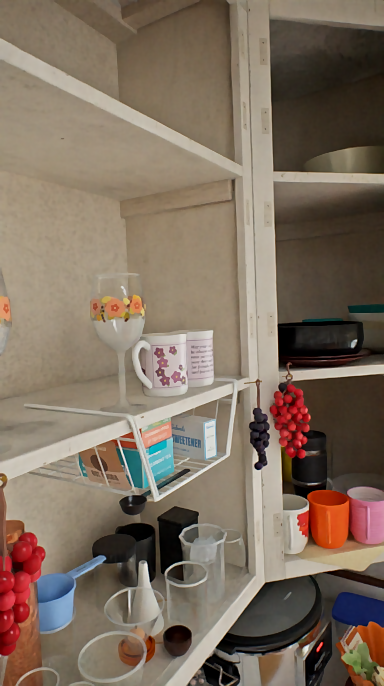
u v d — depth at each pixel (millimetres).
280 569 999
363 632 1178
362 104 1330
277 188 1007
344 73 1293
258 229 943
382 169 1141
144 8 943
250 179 927
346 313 1399
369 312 1201
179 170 845
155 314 1054
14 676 600
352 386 1407
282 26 1064
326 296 1426
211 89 937
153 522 1106
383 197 1142
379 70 1283
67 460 931
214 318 976
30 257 855
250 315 928
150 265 1050
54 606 678
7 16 815
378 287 1346
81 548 964
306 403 1486
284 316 1501
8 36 816
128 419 611
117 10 964
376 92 1309
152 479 652
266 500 982
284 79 1306
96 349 999
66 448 526
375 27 983
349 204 1207
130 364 1095
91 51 986
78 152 729
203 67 943
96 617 847
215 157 812
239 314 945
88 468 716
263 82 928
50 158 752
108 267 1030
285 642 1030
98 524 1006
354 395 1406
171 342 743
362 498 1120
